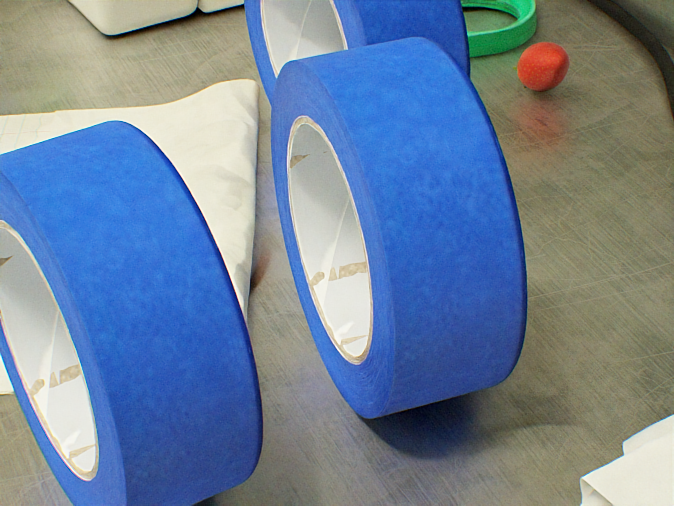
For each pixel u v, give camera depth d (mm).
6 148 672
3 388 524
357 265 528
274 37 647
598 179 629
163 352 400
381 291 443
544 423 499
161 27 775
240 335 409
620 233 593
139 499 415
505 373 474
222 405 412
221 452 421
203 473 424
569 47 735
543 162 642
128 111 695
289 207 526
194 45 755
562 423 499
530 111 681
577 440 491
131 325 396
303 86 475
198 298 404
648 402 505
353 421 505
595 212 607
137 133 431
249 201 606
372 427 502
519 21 733
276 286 573
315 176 520
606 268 574
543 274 572
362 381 485
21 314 480
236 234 579
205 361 406
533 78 680
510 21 763
